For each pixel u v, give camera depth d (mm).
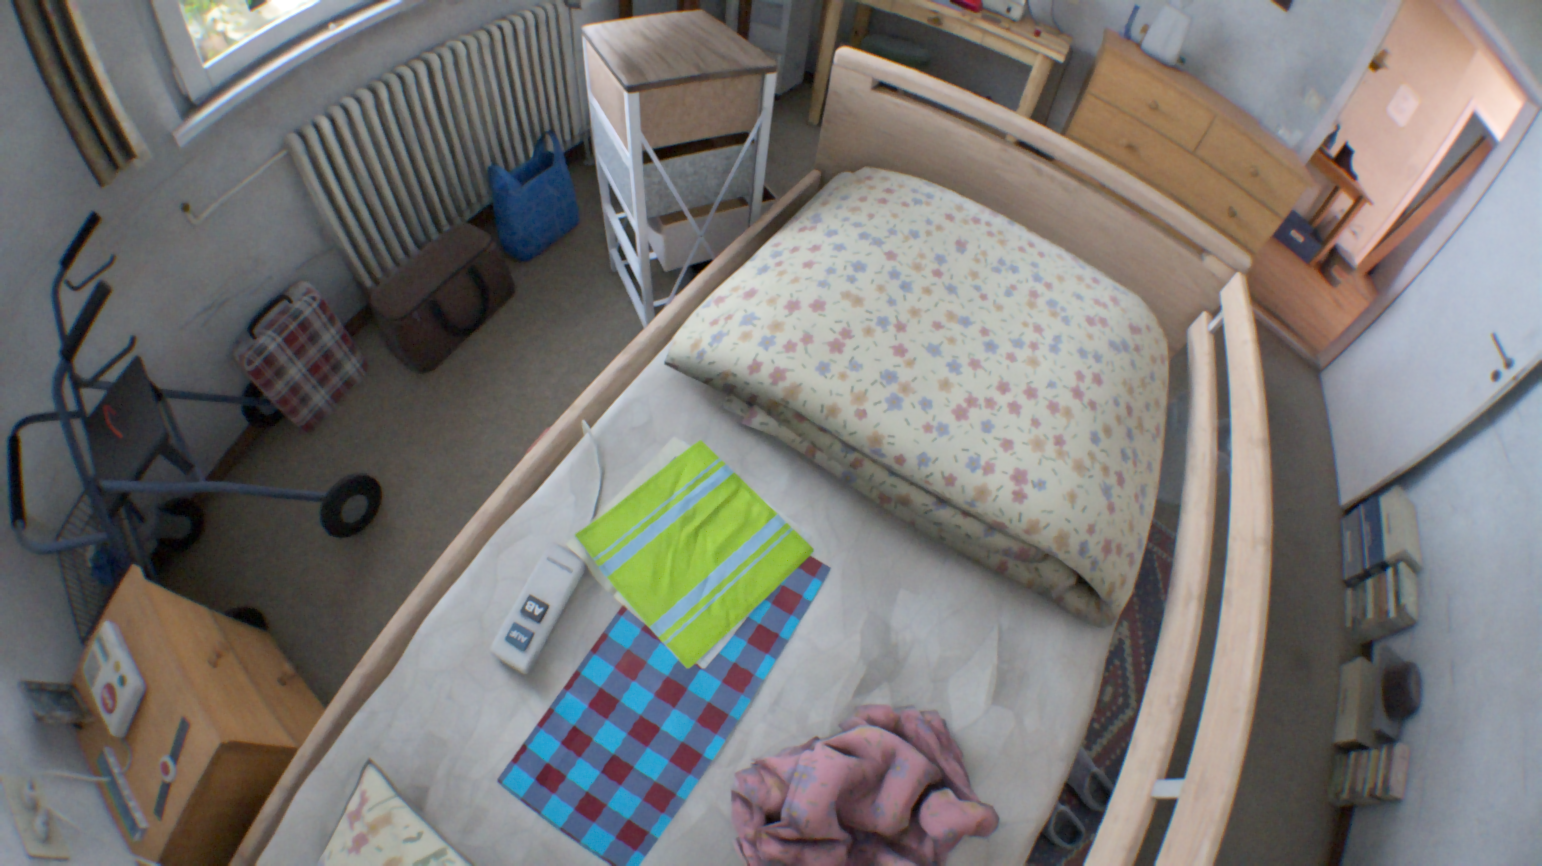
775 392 715
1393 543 1072
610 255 1618
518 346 1492
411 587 1103
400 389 1379
